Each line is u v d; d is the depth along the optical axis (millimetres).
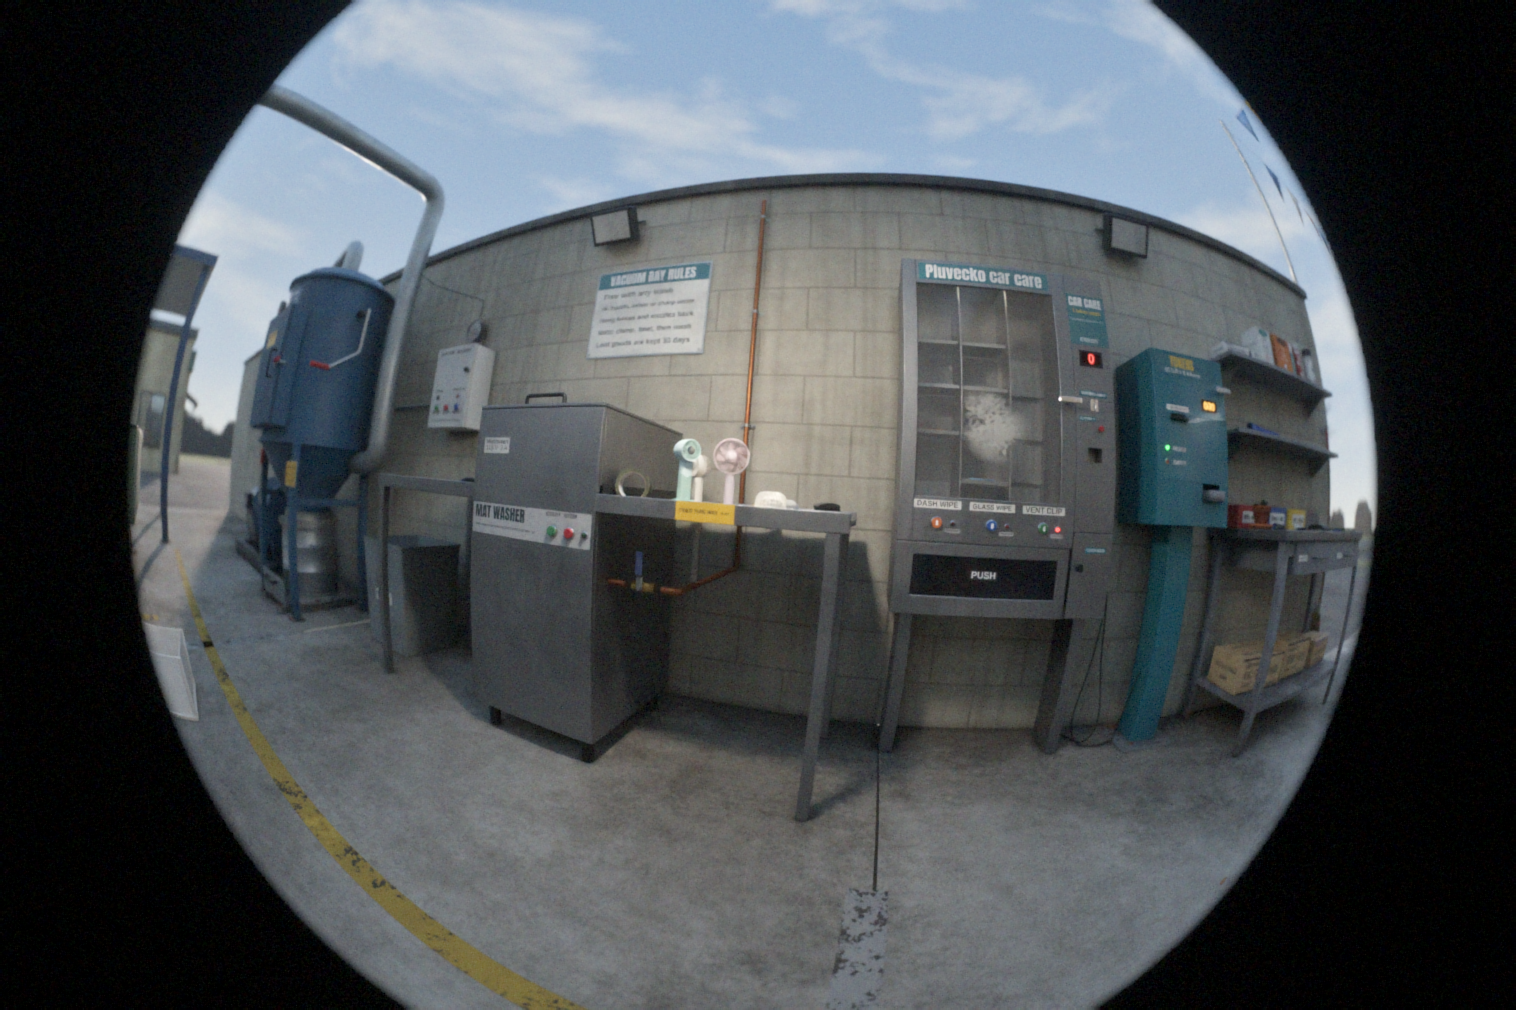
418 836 709
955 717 1680
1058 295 1373
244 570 2044
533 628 1326
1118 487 1560
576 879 755
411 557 1815
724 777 1322
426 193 2079
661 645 1769
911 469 1487
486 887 635
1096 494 1321
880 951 582
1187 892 355
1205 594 1395
